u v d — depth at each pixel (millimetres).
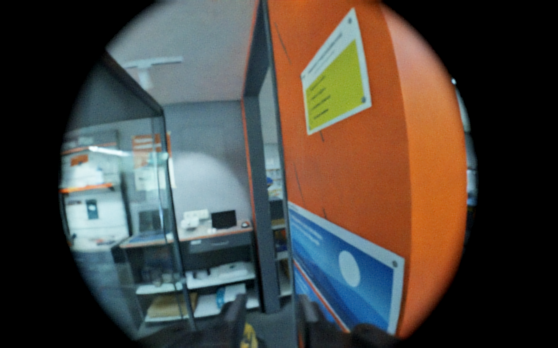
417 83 173
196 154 1895
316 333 74
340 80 261
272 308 1705
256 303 1755
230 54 1160
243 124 1971
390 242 206
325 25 278
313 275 447
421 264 182
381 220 219
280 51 518
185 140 1868
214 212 1768
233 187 1980
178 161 1862
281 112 581
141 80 1043
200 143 1899
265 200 1657
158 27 808
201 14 787
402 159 181
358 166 253
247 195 2012
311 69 343
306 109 389
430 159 179
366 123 227
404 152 177
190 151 1882
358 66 219
